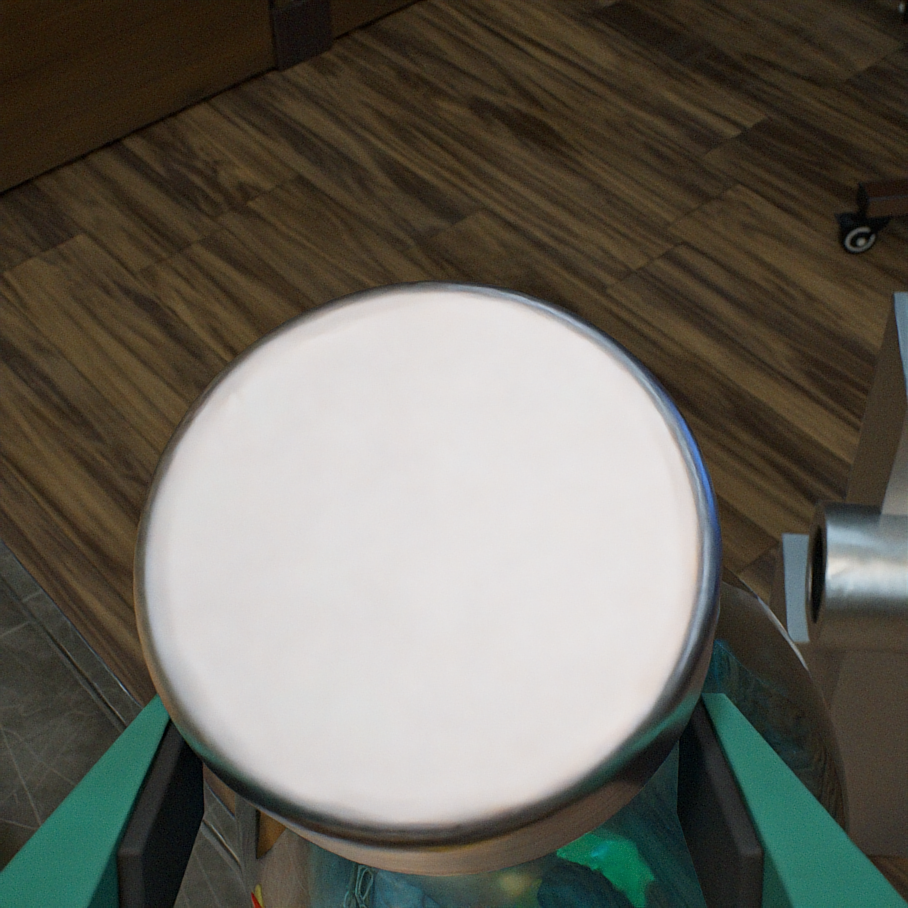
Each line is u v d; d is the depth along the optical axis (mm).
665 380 1975
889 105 2369
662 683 126
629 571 130
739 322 2045
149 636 133
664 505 132
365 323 141
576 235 2177
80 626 1734
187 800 148
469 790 125
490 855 131
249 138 2355
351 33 2547
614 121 2360
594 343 138
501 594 131
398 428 137
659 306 2071
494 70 2462
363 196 2250
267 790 127
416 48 2511
